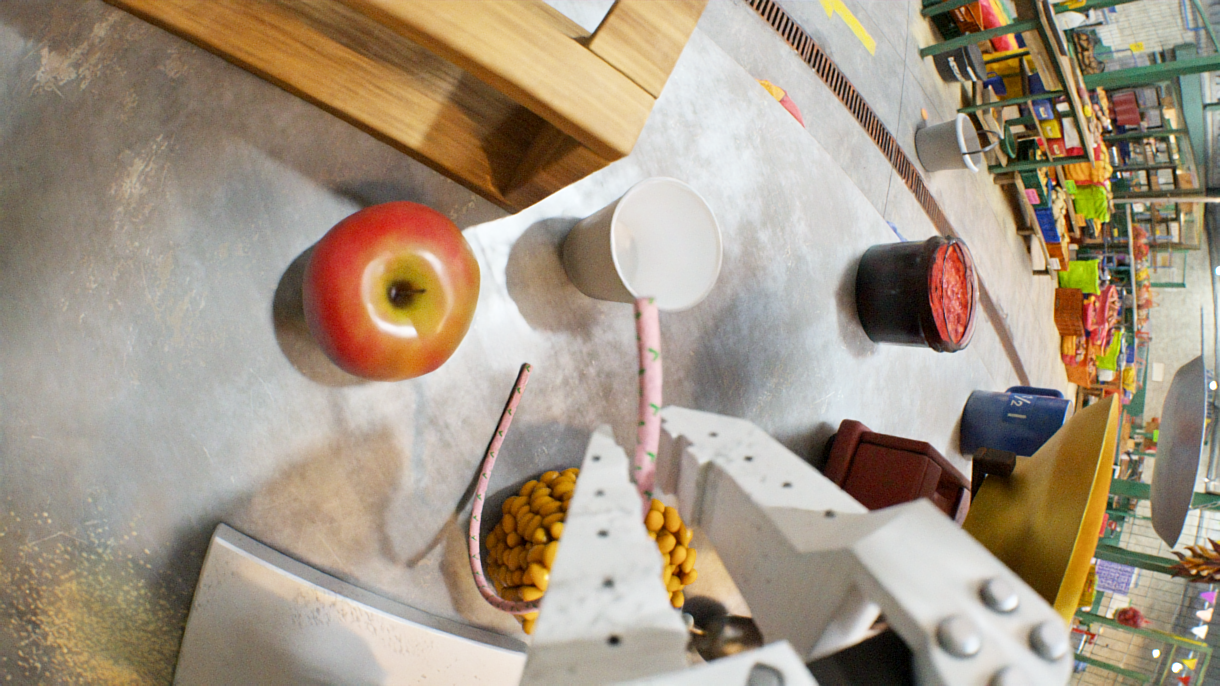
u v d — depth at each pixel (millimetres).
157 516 142
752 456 91
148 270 139
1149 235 4468
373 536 191
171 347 147
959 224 2245
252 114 156
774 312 295
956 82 2346
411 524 199
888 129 1851
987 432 429
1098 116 2016
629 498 82
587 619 59
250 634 147
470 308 160
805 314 309
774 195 292
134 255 135
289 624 156
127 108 125
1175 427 360
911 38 2044
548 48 119
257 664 147
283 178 166
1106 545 3223
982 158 2508
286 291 171
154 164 136
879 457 281
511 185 191
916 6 2127
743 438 97
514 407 216
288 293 171
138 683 126
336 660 165
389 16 100
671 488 106
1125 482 1571
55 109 104
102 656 117
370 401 190
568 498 195
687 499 97
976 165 1854
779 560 72
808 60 1600
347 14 160
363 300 136
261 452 167
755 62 1440
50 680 98
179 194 144
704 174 265
